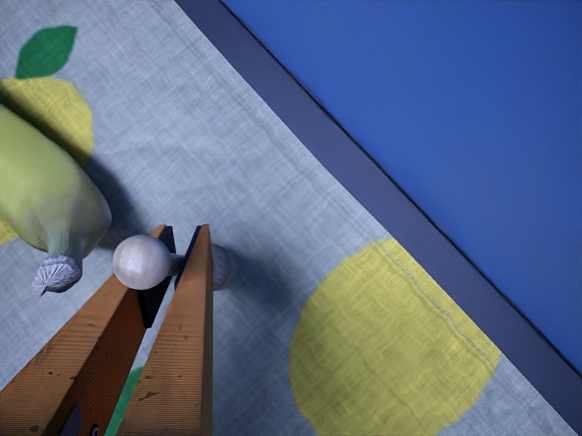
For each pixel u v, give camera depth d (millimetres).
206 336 96
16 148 175
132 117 212
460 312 198
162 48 216
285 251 202
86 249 167
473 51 102
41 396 77
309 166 207
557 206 119
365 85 160
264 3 180
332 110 206
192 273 113
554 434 190
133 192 207
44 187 166
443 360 195
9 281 202
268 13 184
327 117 212
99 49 217
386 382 194
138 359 196
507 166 125
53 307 200
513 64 95
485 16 92
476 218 165
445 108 129
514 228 147
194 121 211
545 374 194
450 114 129
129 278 92
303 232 203
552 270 147
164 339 90
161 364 83
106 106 213
